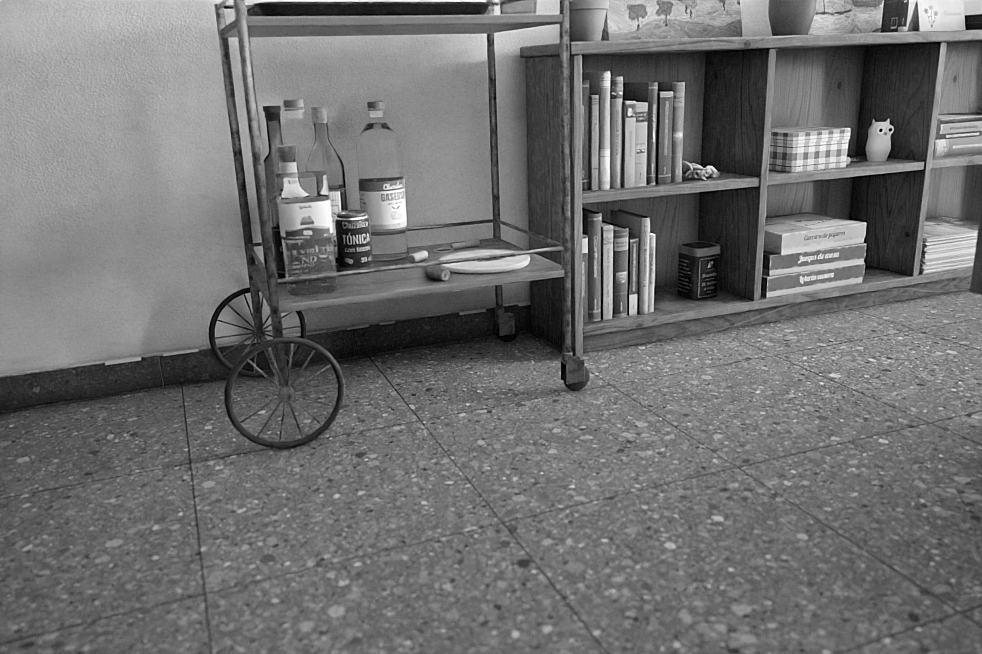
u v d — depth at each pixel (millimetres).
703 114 2054
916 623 946
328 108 1748
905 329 1958
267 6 1313
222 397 1686
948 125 2116
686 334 1962
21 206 1588
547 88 1774
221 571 1090
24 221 1596
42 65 1543
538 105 1827
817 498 1219
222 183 1709
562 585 1034
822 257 2034
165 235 1694
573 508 1214
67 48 1550
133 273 1691
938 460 1322
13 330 1638
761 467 1317
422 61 1795
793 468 1311
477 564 1084
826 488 1247
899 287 2175
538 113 1832
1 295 1614
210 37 1632
